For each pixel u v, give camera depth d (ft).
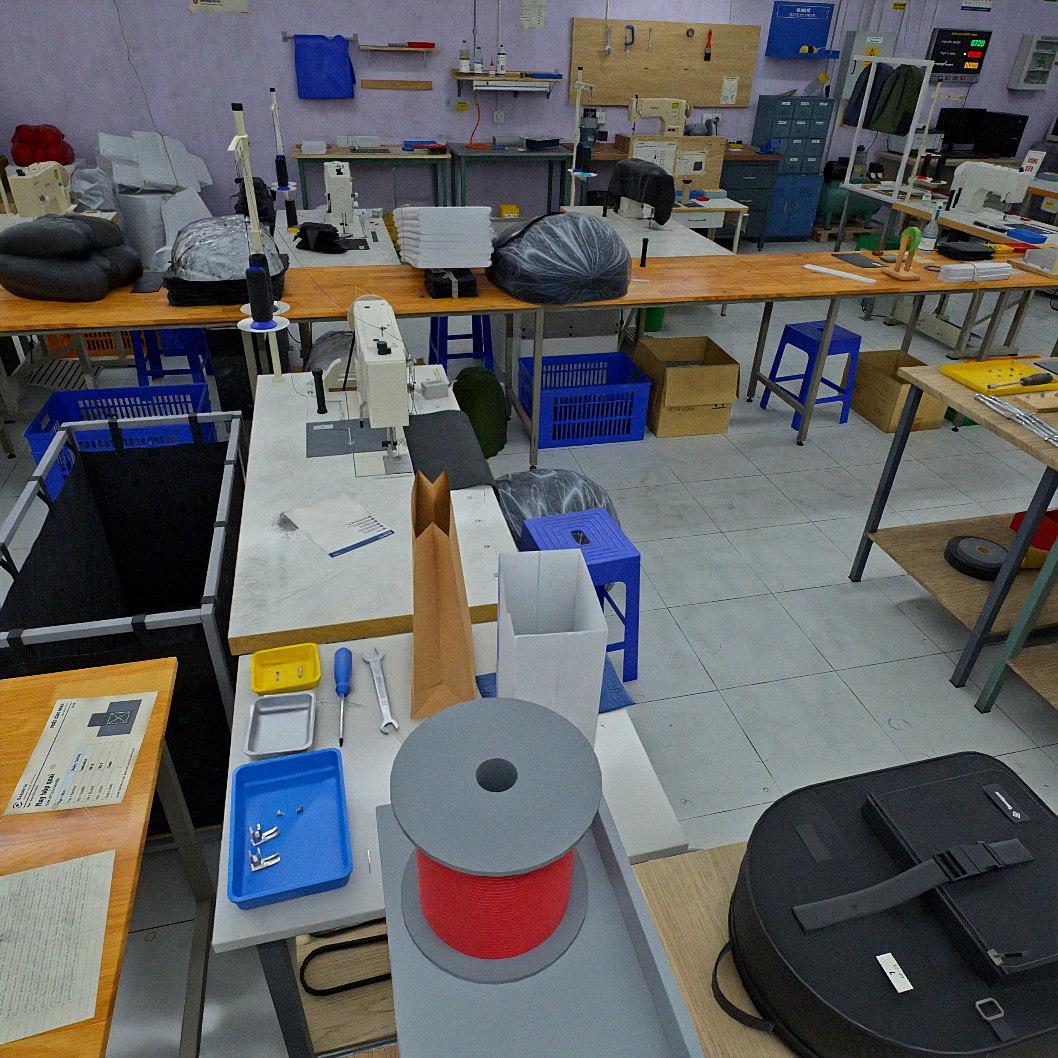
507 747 1.492
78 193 18.442
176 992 5.129
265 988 5.169
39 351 13.386
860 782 3.052
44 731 3.769
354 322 6.498
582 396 11.546
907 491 11.141
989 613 7.278
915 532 8.905
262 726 3.829
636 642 7.490
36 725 3.802
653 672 7.832
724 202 16.749
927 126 15.866
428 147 19.743
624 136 20.991
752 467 11.596
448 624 3.704
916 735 7.243
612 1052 1.379
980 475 11.628
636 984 1.478
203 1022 4.983
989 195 24.252
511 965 1.486
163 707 3.928
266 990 5.159
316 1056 4.003
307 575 4.893
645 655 8.040
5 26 17.897
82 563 6.581
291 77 19.771
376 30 19.673
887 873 2.723
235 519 6.558
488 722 1.543
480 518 5.523
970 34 23.145
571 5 20.417
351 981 4.285
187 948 5.372
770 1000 2.579
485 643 4.415
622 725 3.931
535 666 2.895
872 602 8.925
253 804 3.450
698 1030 2.624
